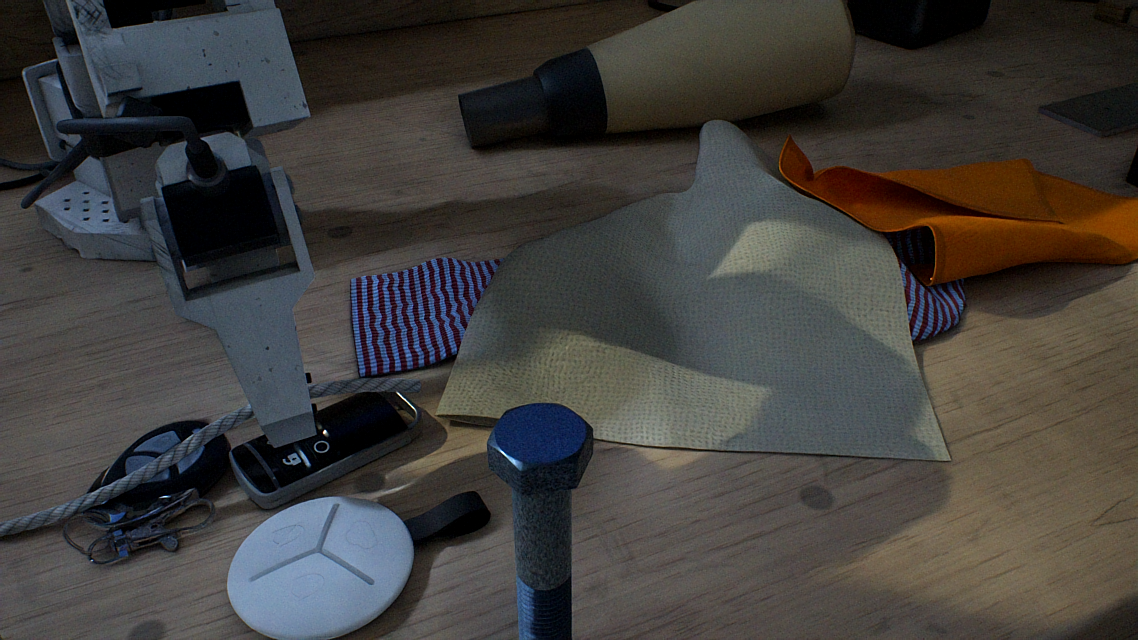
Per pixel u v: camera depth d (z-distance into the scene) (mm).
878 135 622
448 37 789
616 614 305
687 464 363
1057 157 594
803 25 588
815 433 376
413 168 580
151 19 429
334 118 645
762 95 600
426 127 632
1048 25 817
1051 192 550
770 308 429
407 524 329
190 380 406
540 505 245
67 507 330
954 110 658
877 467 362
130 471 344
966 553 327
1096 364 416
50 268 482
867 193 542
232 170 294
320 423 365
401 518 340
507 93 586
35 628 301
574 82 582
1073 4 868
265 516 341
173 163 285
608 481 356
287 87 312
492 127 587
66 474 359
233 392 399
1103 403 394
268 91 309
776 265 433
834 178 532
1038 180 551
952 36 792
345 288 467
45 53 706
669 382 396
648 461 365
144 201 288
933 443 372
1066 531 335
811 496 349
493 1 830
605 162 587
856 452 367
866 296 434
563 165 584
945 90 689
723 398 393
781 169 492
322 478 351
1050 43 777
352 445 358
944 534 334
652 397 389
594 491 351
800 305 429
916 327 428
